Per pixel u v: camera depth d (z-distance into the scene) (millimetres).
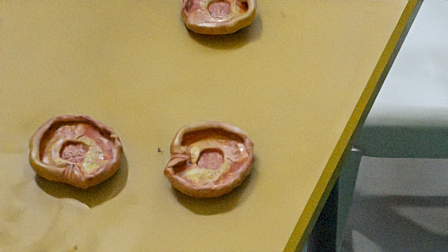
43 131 479
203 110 509
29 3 542
